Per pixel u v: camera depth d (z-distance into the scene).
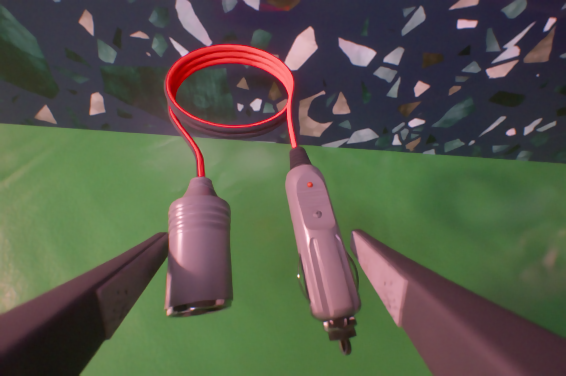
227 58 0.171
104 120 0.259
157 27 0.191
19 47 0.202
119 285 0.066
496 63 0.214
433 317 0.054
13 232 0.188
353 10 0.183
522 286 0.200
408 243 0.216
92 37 0.197
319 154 0.279
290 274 0.188
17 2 0.178
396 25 0.191
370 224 0.225
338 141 0.283
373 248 0.086
